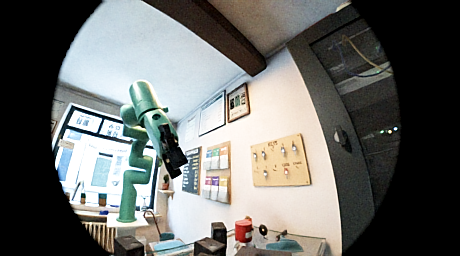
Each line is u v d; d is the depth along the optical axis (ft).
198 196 4.074
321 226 1.452
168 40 3.010
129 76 4.094
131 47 3.028
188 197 4.549
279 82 2.931
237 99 3.949
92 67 3.378
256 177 2.612
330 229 1.341
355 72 0.950
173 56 3.521
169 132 0.732
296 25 2.584
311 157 1.952
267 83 3.225
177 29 2.748
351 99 1.016
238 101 3.882
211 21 2.198
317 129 2.003
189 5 1.875
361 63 0.849
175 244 3.380
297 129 2.295
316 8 2.098
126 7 2.000
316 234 1.451
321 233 1.406
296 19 2.442
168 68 3.949
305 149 2.072
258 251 1.165
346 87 0.940
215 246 1.038
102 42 2.650
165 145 0.733
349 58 0.946
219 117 4.412
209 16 2.100
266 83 3.252
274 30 2.785
